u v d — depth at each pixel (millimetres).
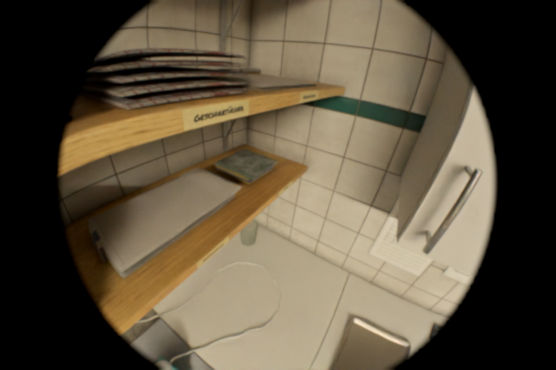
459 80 261
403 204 419
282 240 1036
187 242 396
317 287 825
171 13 419
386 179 637
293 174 686
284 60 652
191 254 373
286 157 823
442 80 403
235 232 448
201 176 531
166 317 650
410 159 539
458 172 249
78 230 372
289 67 654
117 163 457
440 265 641
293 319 702
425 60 445
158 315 644
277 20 601
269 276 852
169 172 610
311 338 646
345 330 674
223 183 512
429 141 380
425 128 465
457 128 238
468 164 237
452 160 249
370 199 698
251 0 608
